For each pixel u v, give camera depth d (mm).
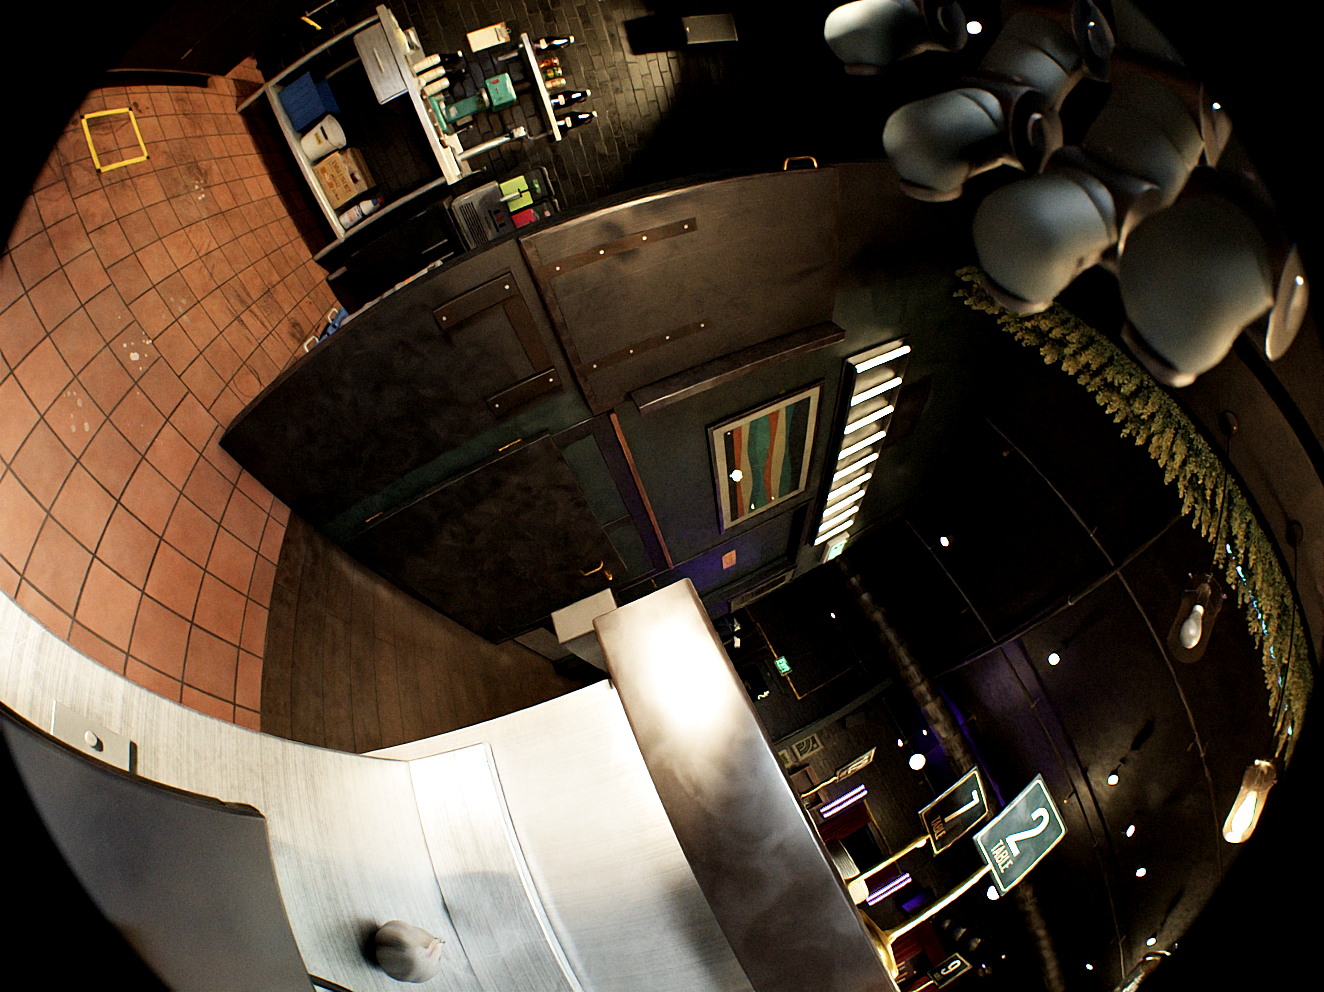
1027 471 1886
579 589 1774
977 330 1641
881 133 1601
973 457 2376
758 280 998
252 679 568
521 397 1050
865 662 5777
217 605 548
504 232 1869
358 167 1299
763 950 85
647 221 784
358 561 1240
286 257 1114
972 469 2428
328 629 937
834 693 5928
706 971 135
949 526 2919
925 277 1241
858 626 5622
